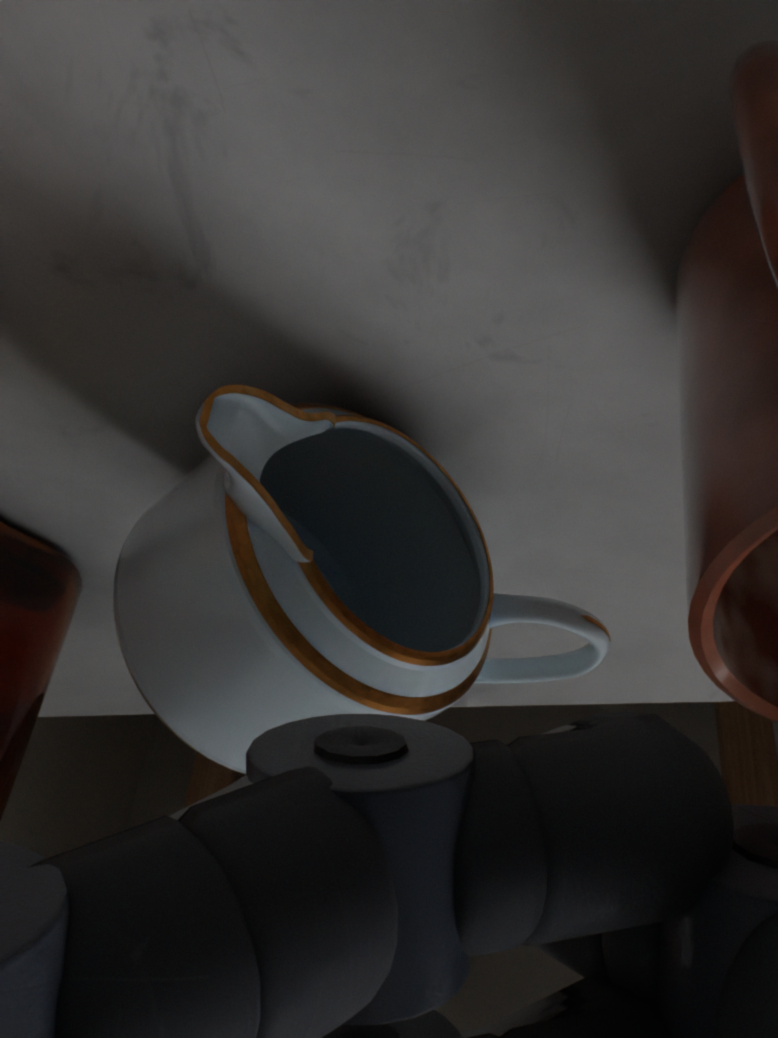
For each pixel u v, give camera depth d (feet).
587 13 0.673
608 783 0.259
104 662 1.311
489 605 0.881
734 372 0.623
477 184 0.770
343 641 0.775
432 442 0.967
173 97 0.747
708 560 0.577
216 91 0.740
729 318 0.655
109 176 0.800
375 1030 0.272
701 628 0.608
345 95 0.731
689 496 0.639
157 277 0.864
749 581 0.714
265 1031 0.204
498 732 2.985
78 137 0.778
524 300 0.840
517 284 0.830
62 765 2.755
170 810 3.059
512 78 0.709
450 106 0.728
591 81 0.705
